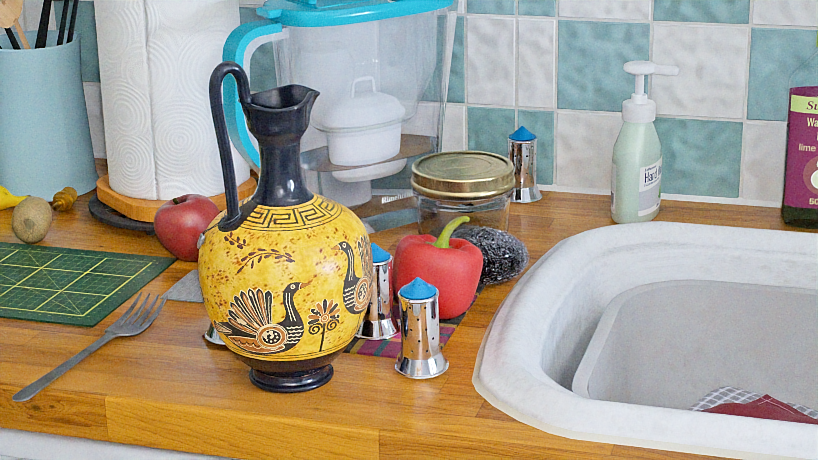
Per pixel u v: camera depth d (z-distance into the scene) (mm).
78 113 1682
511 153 1633
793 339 1453
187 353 1282
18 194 1676
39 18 1809
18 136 1657
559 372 1364
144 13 1504
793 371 1460
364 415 1164
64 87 1659
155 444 1203
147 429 1200
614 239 1497
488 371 1211
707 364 1484
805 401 1463
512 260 1400
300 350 1162
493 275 1400
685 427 1107
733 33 1572
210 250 1159
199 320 1350
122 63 1529
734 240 1488
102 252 1517
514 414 1157
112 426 1210
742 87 1587
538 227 1567
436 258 1298
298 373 1190
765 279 1474
